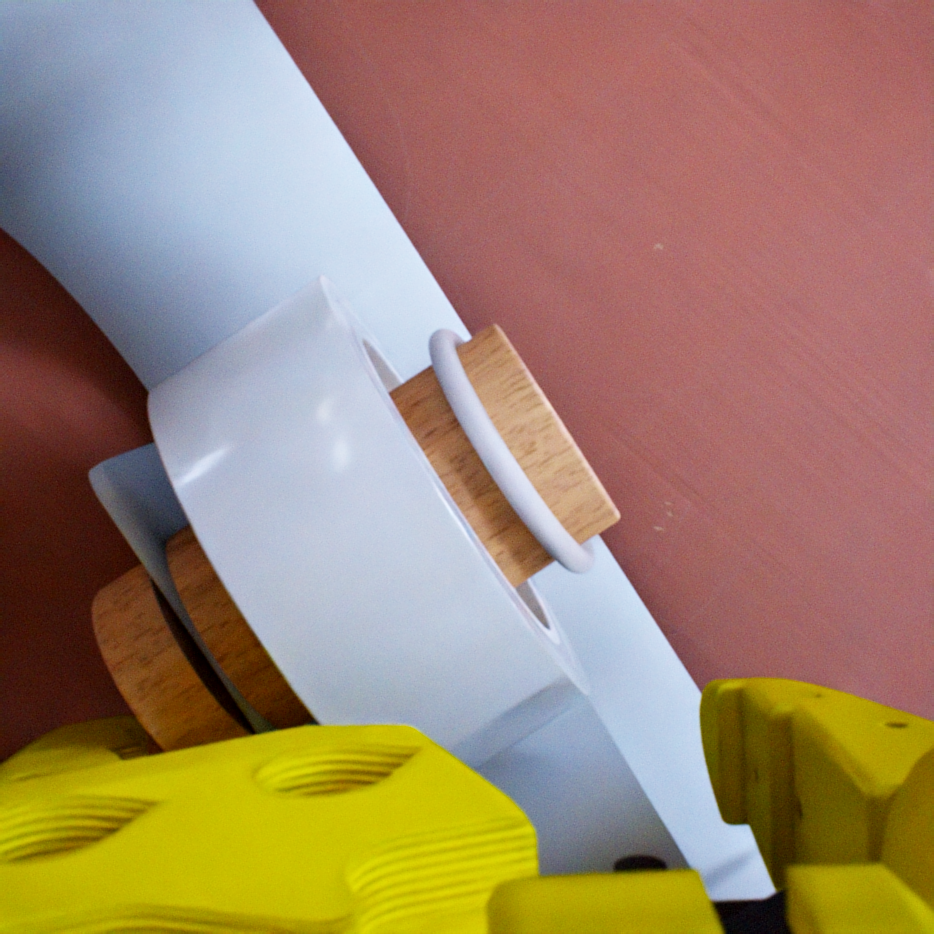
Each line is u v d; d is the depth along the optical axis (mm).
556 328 145
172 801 53
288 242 141
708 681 148
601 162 143
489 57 143
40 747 113
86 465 146
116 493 109
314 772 59
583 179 144
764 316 145
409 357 143
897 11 142
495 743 108
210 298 141
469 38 143
